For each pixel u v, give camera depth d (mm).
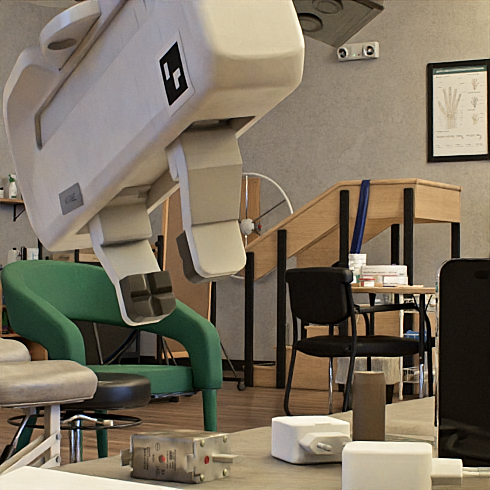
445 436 880
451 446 880
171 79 420
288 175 10994
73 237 545
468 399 883
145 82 440
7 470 2649
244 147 11231
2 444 5914
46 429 2784
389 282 7832
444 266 884
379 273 7871
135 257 519
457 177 10188
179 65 413
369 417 857
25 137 557
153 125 439
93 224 523
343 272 6664
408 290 6679
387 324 8952
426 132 10339
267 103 425
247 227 11082
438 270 886
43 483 806
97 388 3085
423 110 10357
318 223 9259
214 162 442
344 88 10737
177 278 8930
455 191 9471
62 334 3598
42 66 518
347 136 10710
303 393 8934
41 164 548
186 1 405
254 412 7578
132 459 849
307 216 9307
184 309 4024
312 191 10868
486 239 10046
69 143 514
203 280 450
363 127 10635
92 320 4148
